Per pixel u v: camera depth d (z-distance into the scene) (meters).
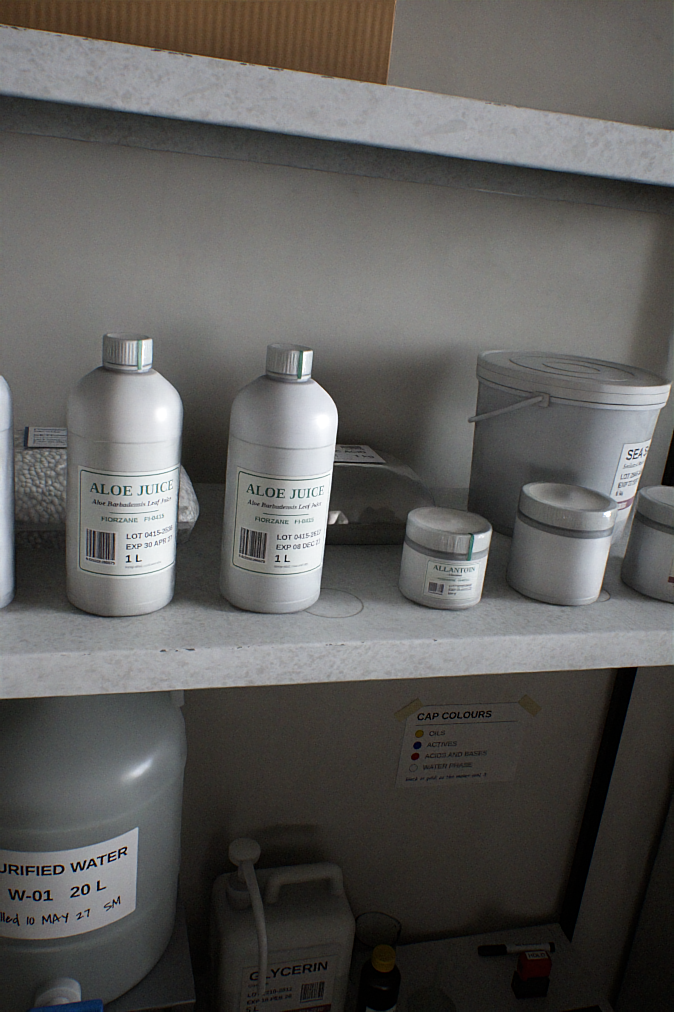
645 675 1.411
